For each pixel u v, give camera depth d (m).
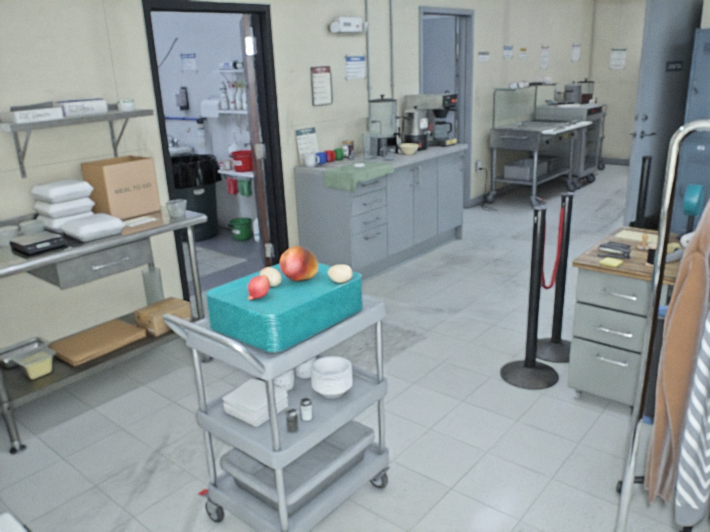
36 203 3.132
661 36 4.829
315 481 2.108
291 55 4.421
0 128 2.871
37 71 3.096
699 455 1.199
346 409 2.119
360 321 2.085
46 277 2.903
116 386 3.362
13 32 2.972
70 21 3.174
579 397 3.053
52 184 3.126
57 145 3.248
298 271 2.075
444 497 2.416
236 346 1.707
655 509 2.295
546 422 2.876
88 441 2.871
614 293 2.687
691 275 1.102
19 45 3.005
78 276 2.856
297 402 2.219
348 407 2.129
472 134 6.668
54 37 3.128
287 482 2.280
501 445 2.723
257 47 4.284
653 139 5.141
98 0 3.267
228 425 2.094
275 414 1.860
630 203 5.180
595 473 2.511
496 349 3.608
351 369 2.234
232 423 2.105
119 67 3.433
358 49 4.970
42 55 3.099
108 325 3.443
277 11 4.242
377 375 2.290
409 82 5.595
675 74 5.090
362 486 2.499
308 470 2.343
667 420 1.220
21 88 3.052
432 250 5.481
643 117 4.945
